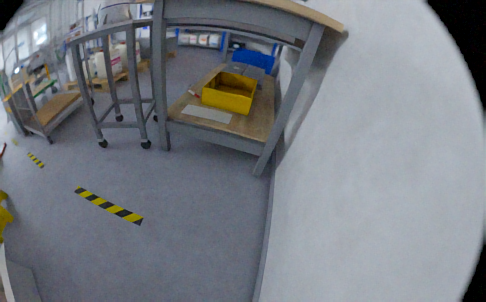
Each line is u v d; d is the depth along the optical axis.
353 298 0.161
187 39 3.094
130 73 0.595
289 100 0.597
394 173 0.166
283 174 0.785
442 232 0.054
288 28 0.385
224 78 1.163
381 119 0.206
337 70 0.389
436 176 0.080
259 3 0.323
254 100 1.122
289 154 0.769
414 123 0.122
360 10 0.186
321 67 0.524
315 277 0.291
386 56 0.159
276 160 0.998
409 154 0.136
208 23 0.458
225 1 0.349
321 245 0.321
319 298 0.242
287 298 0.356
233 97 0.891
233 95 0.869
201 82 1.200
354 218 0.244
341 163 0.334
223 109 0.968
